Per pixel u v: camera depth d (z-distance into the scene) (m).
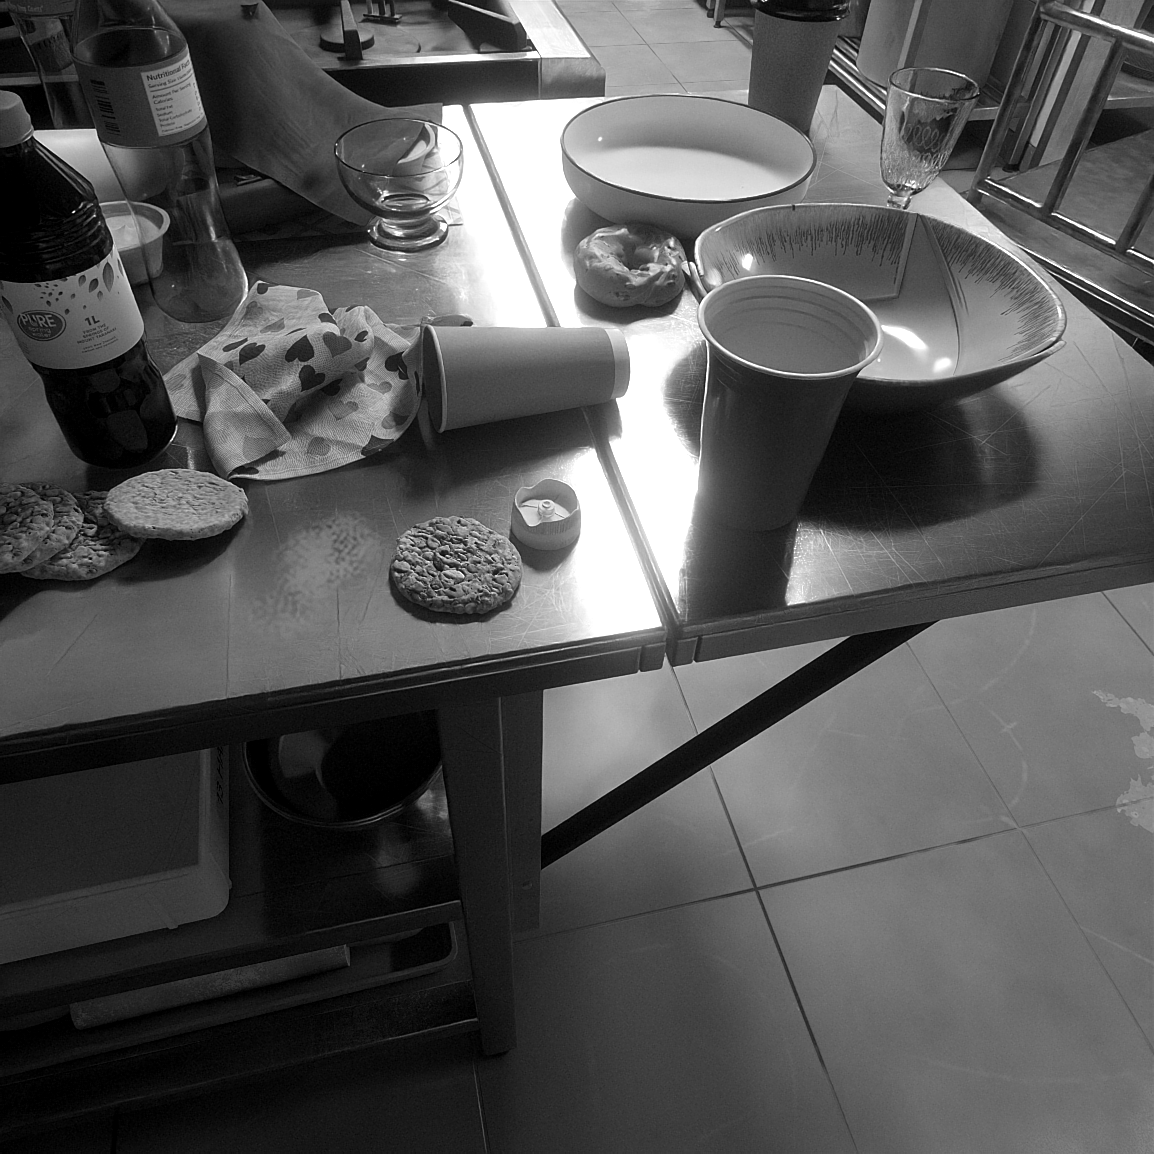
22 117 0.417
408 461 0.563
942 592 0.514
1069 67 2.576
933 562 0.519
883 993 1.151
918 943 1.196
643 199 0.708
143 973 0.691
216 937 0.702
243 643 0.464
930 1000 1.147
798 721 1.425
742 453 0.485
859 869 1.263
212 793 0.717
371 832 0.765
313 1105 1.046
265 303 0.642
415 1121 1.039
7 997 0.669
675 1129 1.042
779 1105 1.062
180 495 0.516
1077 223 1.829
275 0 1.217
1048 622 1.581
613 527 0.530
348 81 0.956
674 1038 1.108
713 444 0.499
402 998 0.969
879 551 0.524
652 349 0.655
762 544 0.524
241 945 0.699
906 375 0.634
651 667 0.501
